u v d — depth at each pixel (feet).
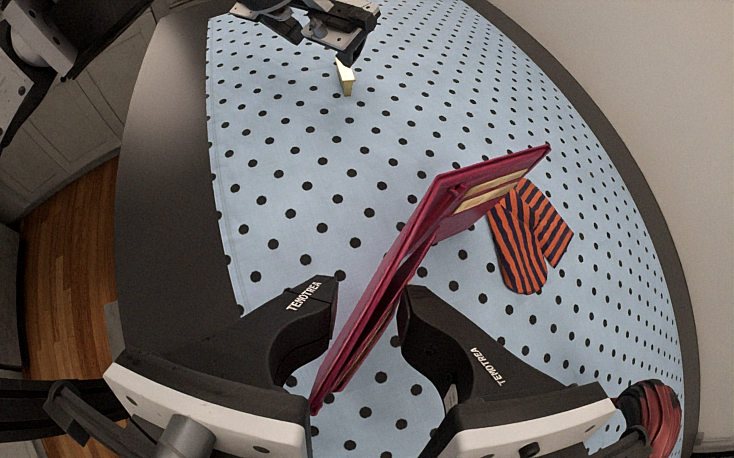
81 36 0.200
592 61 1.254
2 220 2.077
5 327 1.441
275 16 0.497
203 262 0.710
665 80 0.766
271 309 0.261
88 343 2.467
